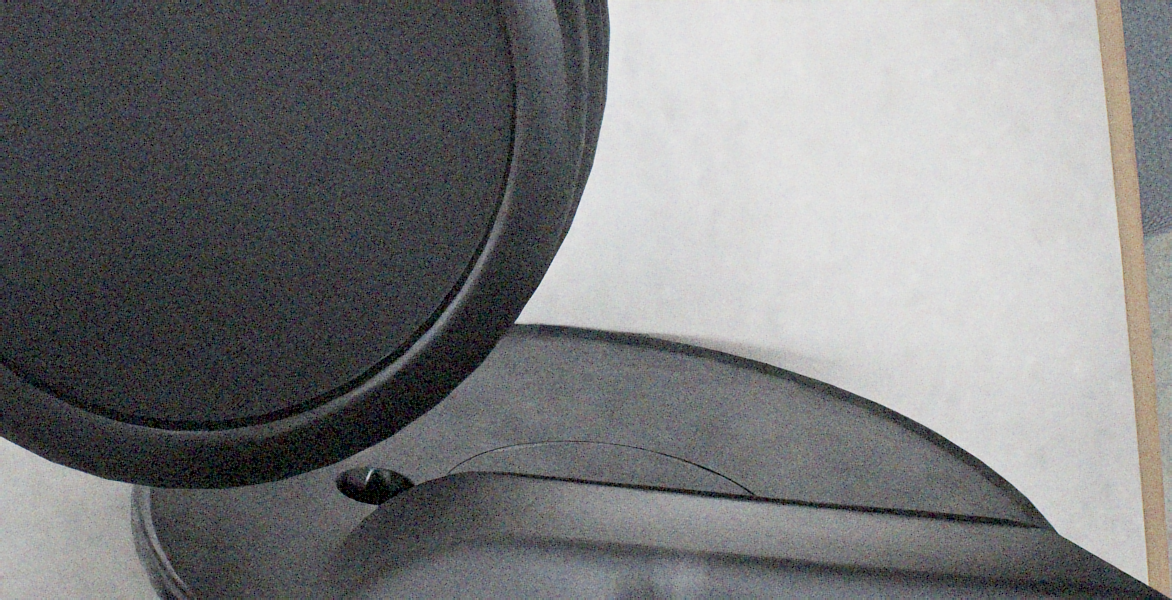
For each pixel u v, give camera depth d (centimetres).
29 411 18.5
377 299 18.5
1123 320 30.7
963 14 29.2
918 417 30.9
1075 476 31.3
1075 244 30.3
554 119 17.8
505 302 18.4
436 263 18.5
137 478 18.8
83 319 18.5
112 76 17.9
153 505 24.8
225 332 18.6
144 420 18.8
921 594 10.3
